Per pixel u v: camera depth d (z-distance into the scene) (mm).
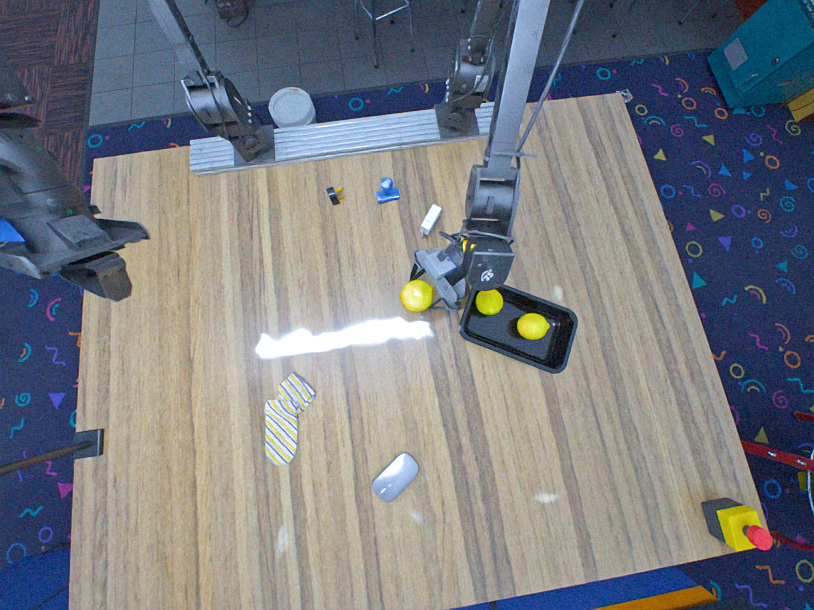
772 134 1795
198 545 573
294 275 682
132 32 1928
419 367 642
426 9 1972
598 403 629
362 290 675
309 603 555
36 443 1427
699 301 1584
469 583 562
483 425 619
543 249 697
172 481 595
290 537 577
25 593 980
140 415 620
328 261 689
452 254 457
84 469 598
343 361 644
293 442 608
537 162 742
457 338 655
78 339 1529
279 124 1542
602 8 1984
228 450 607
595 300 673
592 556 572
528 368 643
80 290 1580
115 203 716
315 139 718
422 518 584
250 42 1912
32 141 219
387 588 560
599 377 639
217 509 586
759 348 1535
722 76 1803
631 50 1915
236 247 694
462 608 696
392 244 697
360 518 584
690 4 1999
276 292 673
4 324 1542
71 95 1828
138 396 627
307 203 717
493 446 611
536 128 762
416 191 725
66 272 253
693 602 613
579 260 692
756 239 1656
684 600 620
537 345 652
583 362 646
